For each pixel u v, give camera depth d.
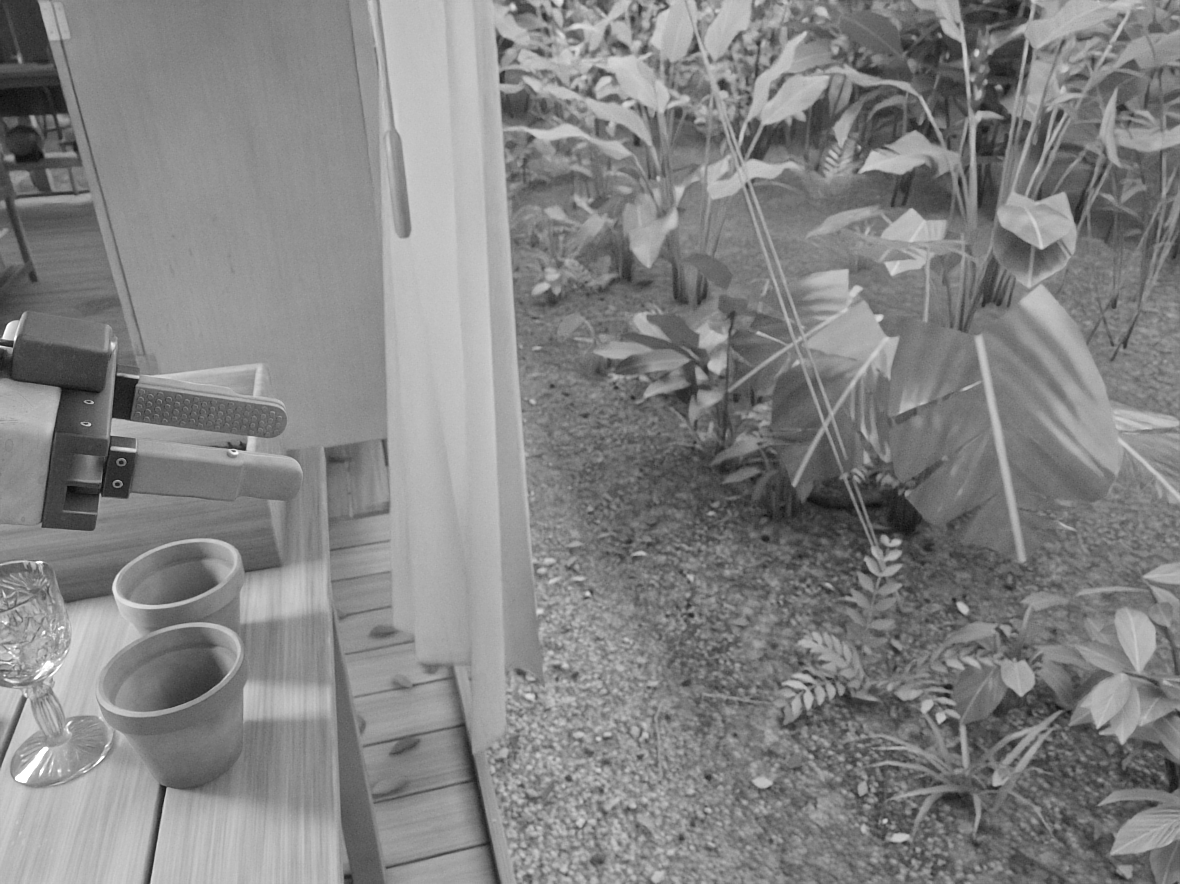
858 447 2.171
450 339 1.402
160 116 1.706
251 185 1.800
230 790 0.690
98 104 1.671
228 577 0.780
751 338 2.642
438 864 1.551
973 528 1.951
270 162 1.791
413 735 1.821
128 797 0.687
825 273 2.582
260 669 0.811
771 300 2.628
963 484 1.946
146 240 1.793
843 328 2.350
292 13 1.689
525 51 7.305
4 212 6.122
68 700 0.782
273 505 0.949
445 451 1.573
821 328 2.539
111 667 0.685
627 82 4.572
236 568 0.792
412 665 2.000
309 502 1.067
